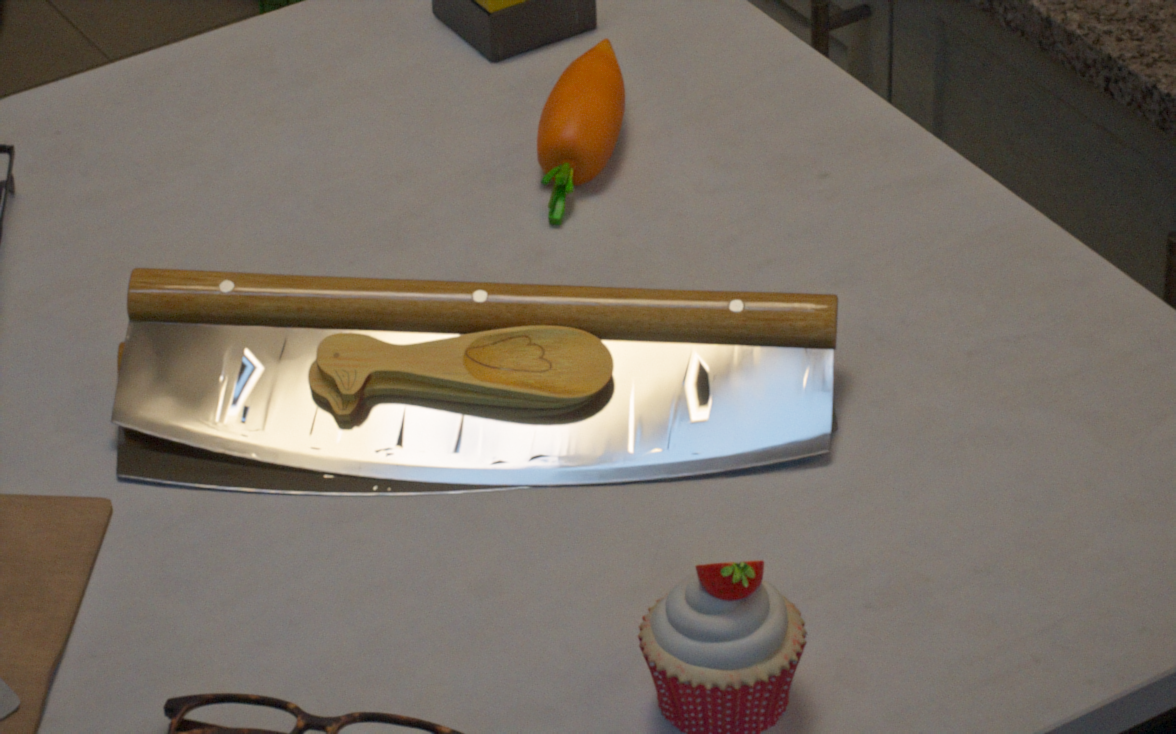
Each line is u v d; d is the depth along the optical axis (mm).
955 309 1695
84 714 1473
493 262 1744
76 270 1752
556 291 1638
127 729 1464
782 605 1437
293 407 1620
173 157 1837
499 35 1896
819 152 1818
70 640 1513
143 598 1535
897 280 1718
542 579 1536
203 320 1650
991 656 1482
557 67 1899
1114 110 2067
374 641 1505
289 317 1644
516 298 1636
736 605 1426
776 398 1611
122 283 1741
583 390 1606
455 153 1830
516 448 1601
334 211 1788
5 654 1495
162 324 1650
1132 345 1665
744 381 1617
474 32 1911
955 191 1782
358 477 1598
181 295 1647
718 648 1419
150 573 1550
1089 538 1545
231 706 1474
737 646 1418
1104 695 1459
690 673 1421
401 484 1594
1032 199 2190
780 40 1914
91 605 1533
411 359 1614
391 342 1638
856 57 2300
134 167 1830
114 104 1884
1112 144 2094
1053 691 1462
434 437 1607
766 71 1887
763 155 1817
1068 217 2162
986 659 1481
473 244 1758
